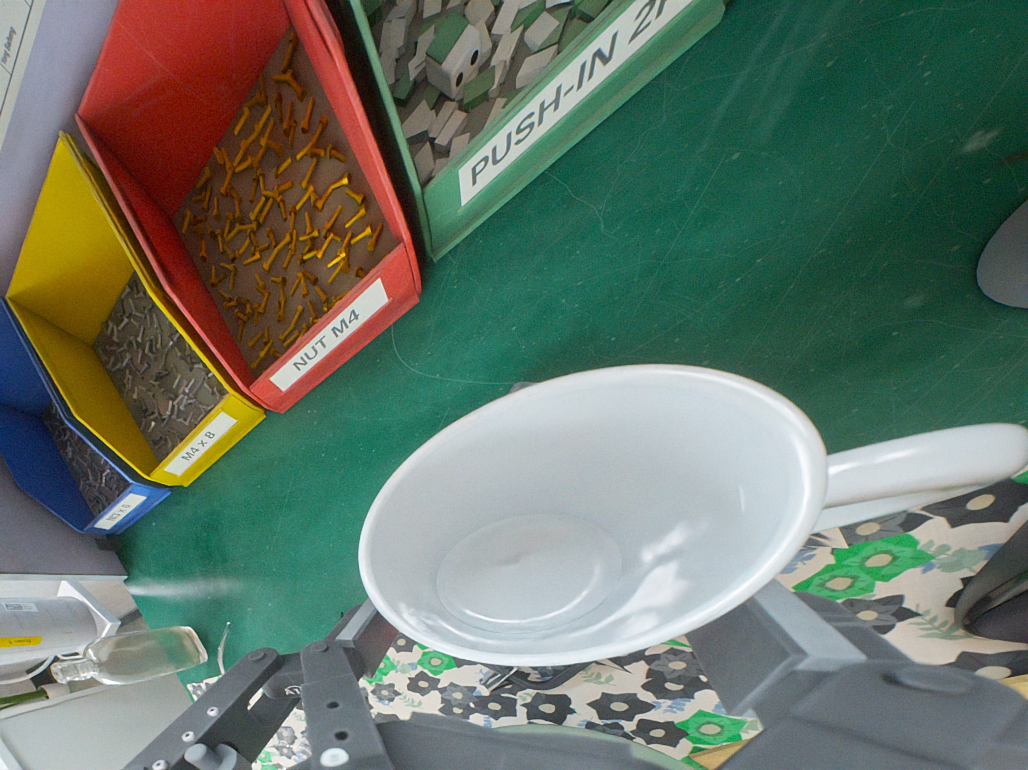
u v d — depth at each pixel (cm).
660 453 8.0
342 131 15.6
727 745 17.1
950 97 10.2
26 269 21.2
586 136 13.5
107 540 36.4
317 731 5.8
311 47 13.8
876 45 10.4
